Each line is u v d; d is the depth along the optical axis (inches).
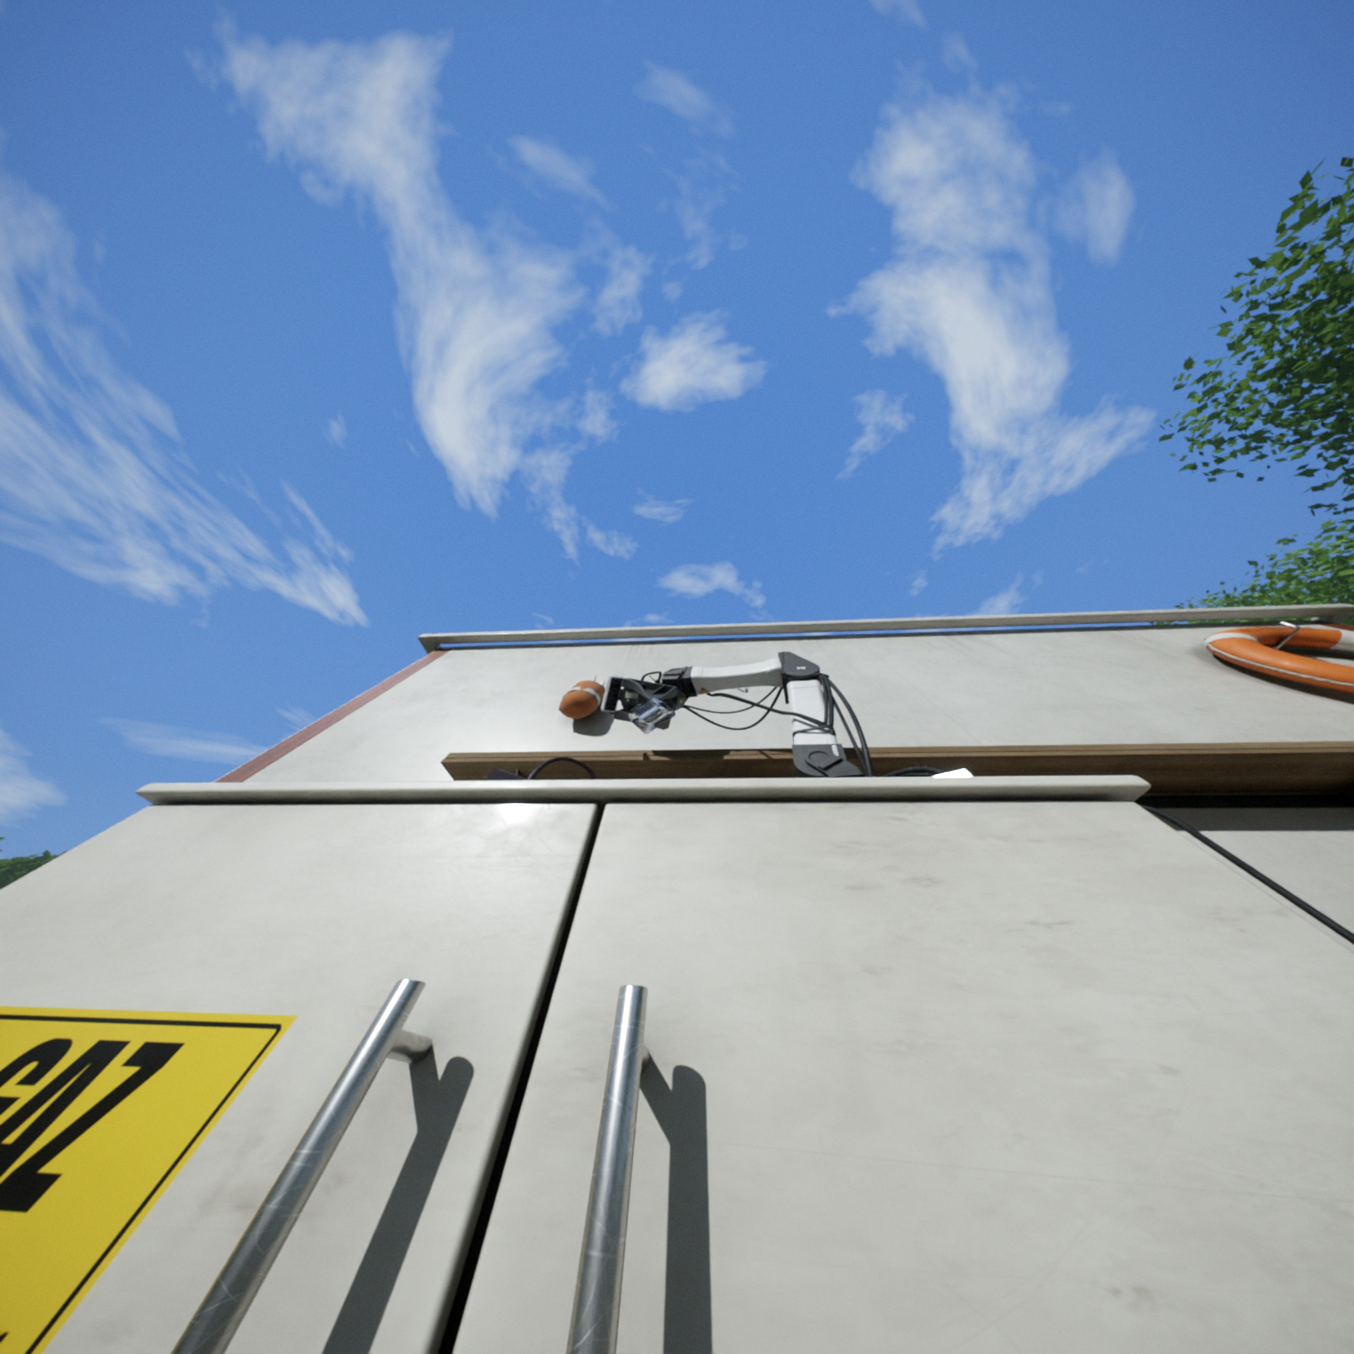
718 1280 4.44
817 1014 6.66
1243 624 60.78
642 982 7.23
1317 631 49.13
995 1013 6.55
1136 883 8.51
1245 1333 4.03
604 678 53.94
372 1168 5.33
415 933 8.28
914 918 8.06
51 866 10.43
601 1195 4.21
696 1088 5.90
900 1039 6.30
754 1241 4.66
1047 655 53.71
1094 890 8.41
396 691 53.38
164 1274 4.66
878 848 9.66
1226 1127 5.29
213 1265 4.70
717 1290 4.39
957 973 7.11
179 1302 4.48
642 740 39.53
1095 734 36.73
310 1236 4.85
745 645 63.08
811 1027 6.50
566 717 44.56
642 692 23.56
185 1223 4.99
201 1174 5.36
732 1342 4.11
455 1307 11.63
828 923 8.05
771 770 29.24
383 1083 6.12
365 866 9.93
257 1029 6.84
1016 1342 4.04
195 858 10.44
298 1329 4.30
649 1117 5.64
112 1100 6.08
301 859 10.23
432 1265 4.62
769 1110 5.65
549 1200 5.01
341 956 7.92
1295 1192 4.79
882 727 39.55
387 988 7.35
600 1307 3.62
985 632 63.14
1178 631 59.44
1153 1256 4.45
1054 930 7.71
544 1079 6.07
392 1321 4.31
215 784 12.66
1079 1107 5.53
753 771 29.39
